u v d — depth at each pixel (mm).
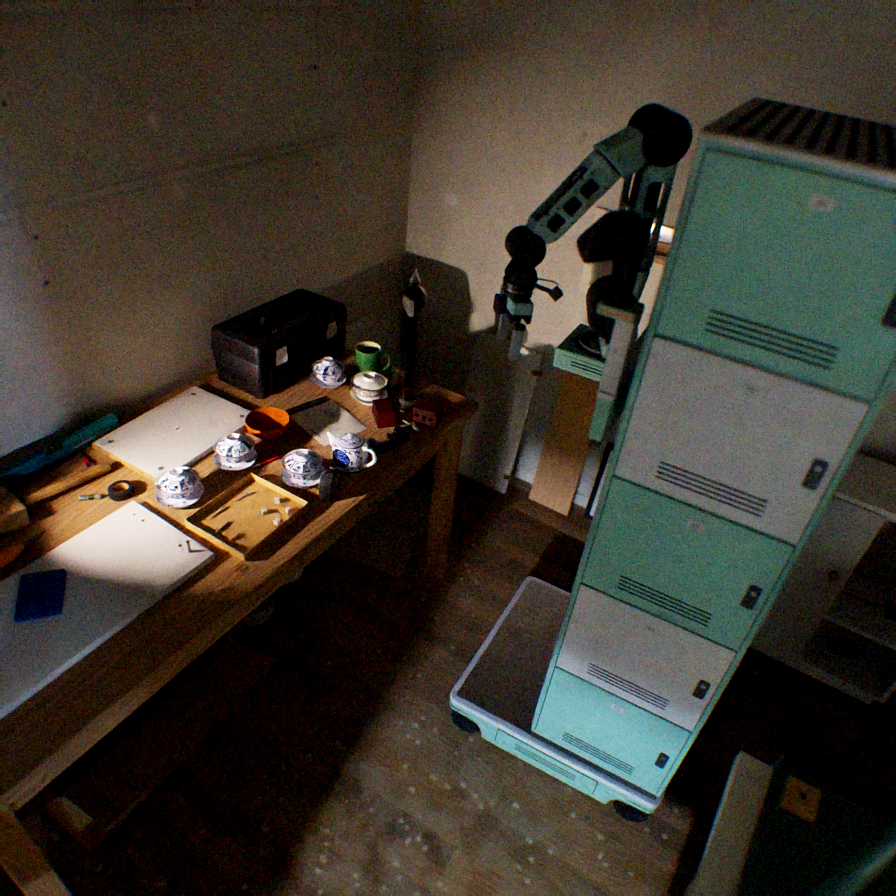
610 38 2009
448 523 2351
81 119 1475
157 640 1298
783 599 2147
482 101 2327
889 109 1713
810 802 1100
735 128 958
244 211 1995
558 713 1729
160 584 1388
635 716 1590
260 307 2097
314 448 1836
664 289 1072
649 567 1353
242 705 2023
